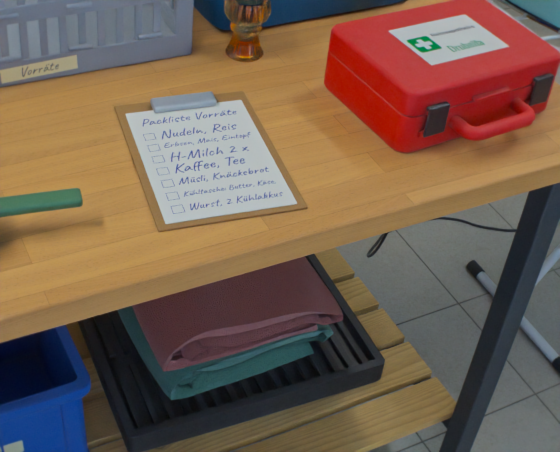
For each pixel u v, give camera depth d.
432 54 1.122
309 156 1.090
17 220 0.958
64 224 0.960
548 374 2.012
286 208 1.009
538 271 1.357
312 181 1.055
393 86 1.071
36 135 1.073
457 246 2.311
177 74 1.200
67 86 1.157
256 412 1.567
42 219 0.963
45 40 1.129
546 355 2.039
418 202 1.045
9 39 1.220
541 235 1.296
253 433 1.559
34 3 1.089
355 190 1.050
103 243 0.944
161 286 0.930
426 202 1.050
